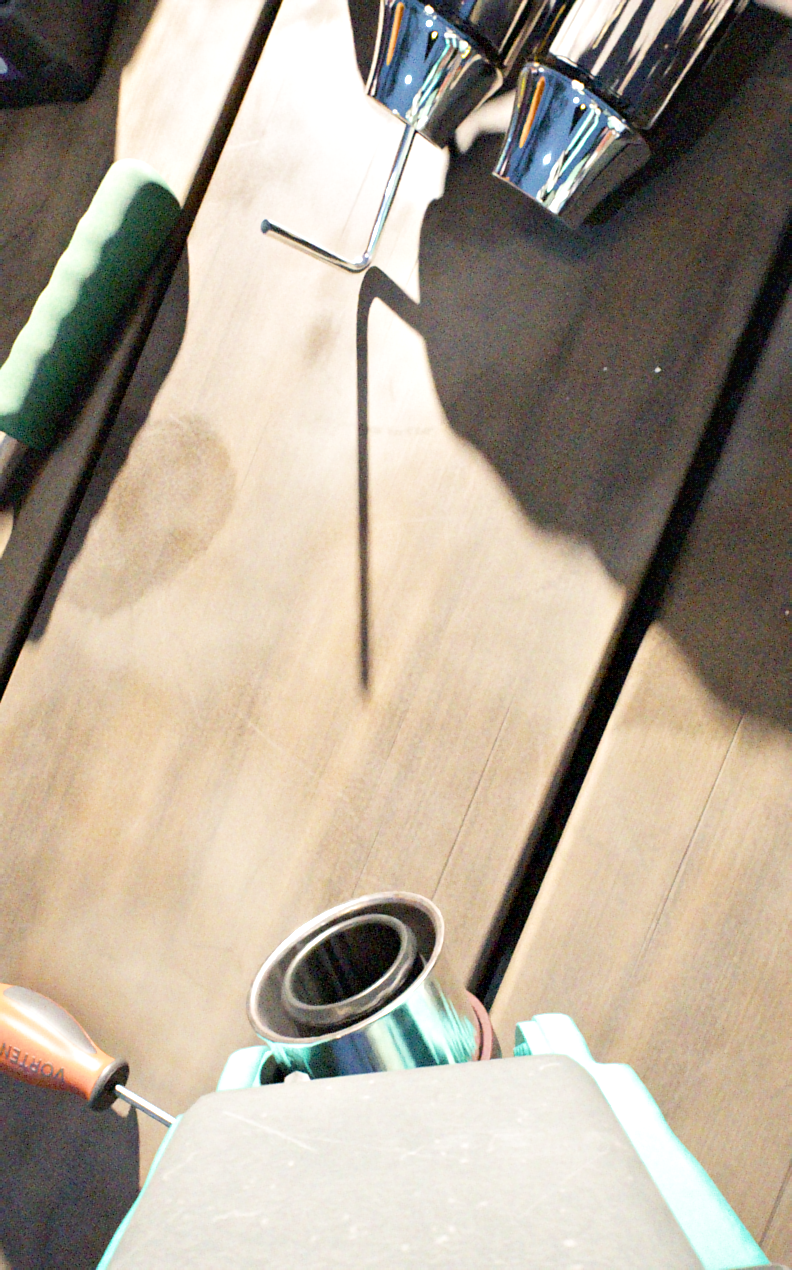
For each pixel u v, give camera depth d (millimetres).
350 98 303
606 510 240
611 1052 218
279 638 279
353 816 258
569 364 252
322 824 262
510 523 252
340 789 261
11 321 359
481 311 267
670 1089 211
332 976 135
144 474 315
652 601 701
